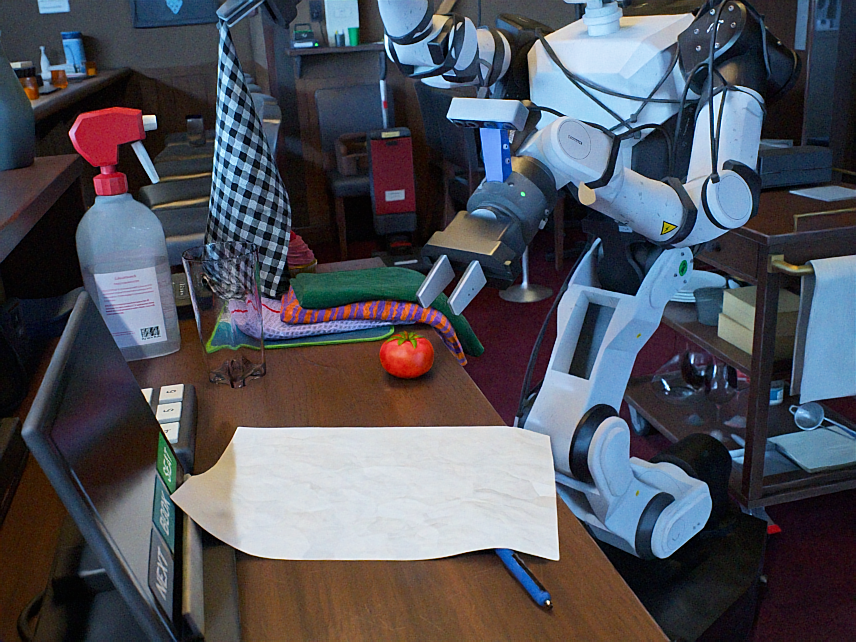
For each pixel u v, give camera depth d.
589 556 0.603
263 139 1.128
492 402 3.016
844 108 5.953
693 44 1.260
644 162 1.386
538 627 0.537
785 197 2.169
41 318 1.121
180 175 3.441
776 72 1.250
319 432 0.810
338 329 1.053
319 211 5.298
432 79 1.386
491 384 3.163
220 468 0.751
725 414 2.504
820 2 10.200
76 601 0.568
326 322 1.053
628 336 1.506
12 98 1.106
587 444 1.465
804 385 1.864
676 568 1.794
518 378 3.200
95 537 0.450
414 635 0.536
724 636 1.684
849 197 2.116
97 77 5.143
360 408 0.857
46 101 3.118
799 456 2.220
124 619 0.548
